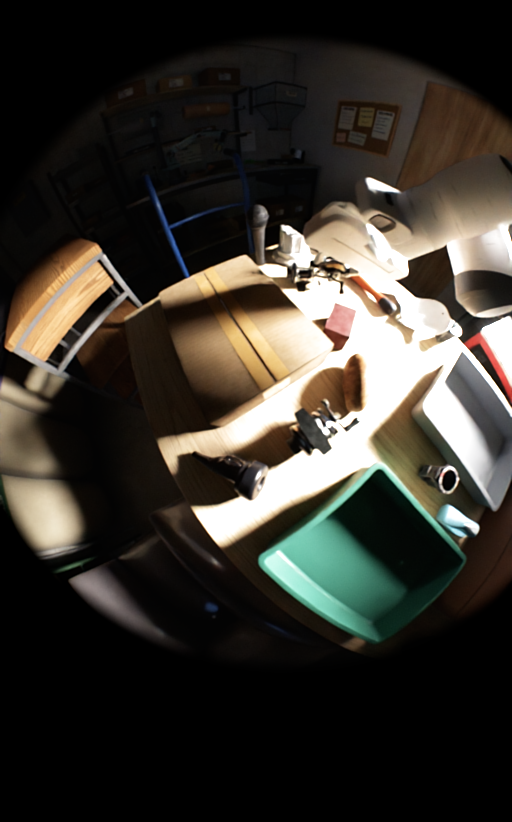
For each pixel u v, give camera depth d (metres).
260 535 0.196
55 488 0.345
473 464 0.237
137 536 0.589
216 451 0.255
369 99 0.632
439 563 0.140
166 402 0.285
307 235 0.224
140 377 0.302
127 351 0.743
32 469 0.281
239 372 0.252
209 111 0.738
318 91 0.782
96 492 0.591
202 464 0.243
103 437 0.897
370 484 0.236
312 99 0.904
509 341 0.401
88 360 0.694
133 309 0.870
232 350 0.267
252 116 1.073
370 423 0.288
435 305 0.390
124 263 1.485
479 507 0.190
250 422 0.282
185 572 0.315
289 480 0.241
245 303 0.313
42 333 0.315
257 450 0.261
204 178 1.104
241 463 0.217
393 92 0.455
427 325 0.378
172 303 0.310
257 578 0.156
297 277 0.411
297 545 0.188
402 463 0.253
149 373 0.308
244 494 0.187
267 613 0.172
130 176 0.973
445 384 0.324
